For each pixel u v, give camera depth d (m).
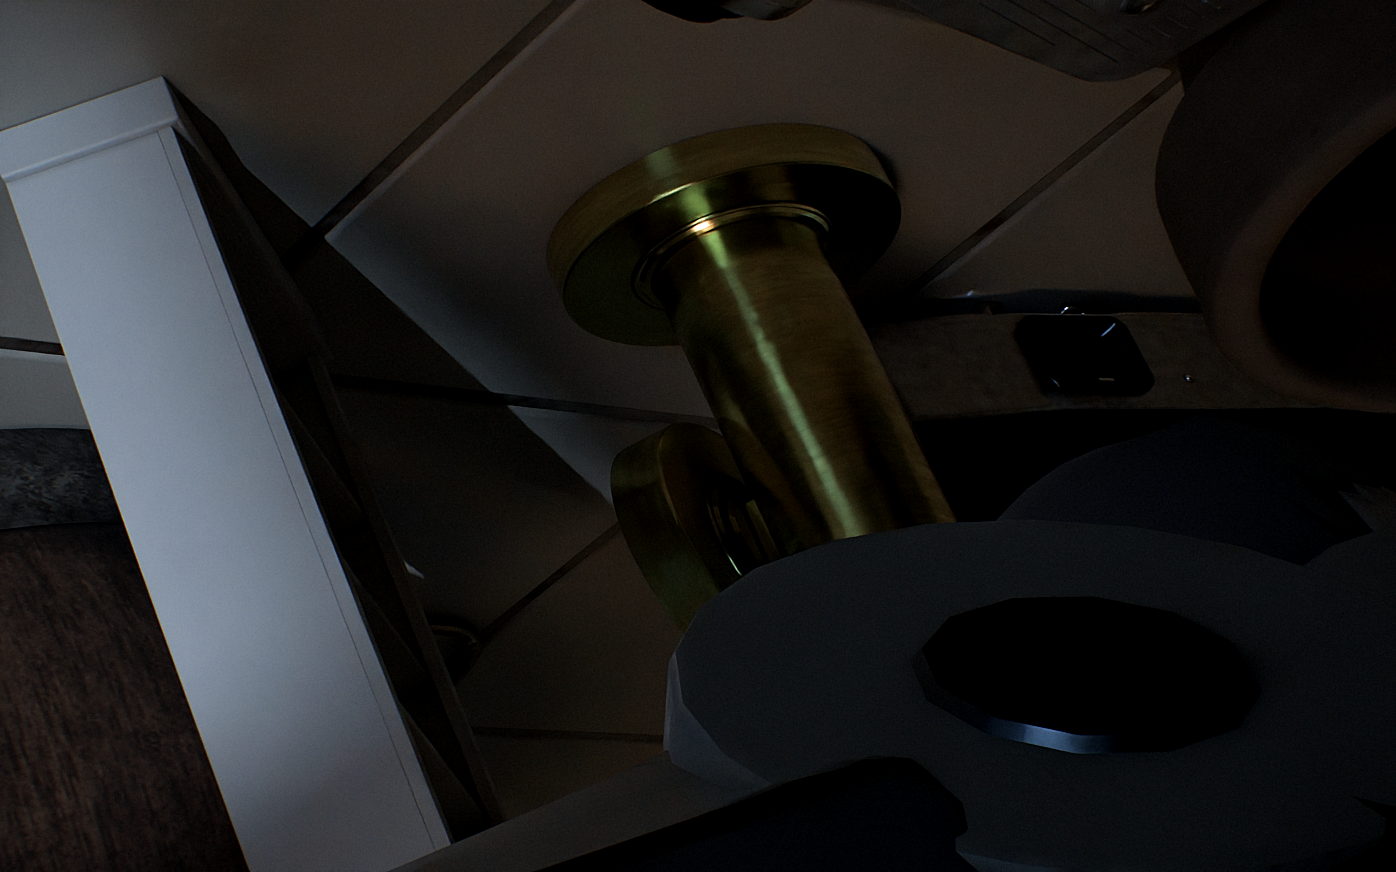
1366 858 0.103
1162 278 0.653
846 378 0.561
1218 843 0.103
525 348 0.610
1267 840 0.103
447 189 0.561
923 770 0.105
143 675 0.549
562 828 0.106
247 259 0.544
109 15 0.498
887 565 0.118
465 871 0.104
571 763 0.765
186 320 0.495
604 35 0.537
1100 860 0.102
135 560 0.568
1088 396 0.629
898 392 0.616
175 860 0.532
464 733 0.538
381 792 0.458
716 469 0.570
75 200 0.508
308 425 0.571
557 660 0.719
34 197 0.509
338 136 0.540
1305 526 0.188
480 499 0.651
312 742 0.463
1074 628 0.114
